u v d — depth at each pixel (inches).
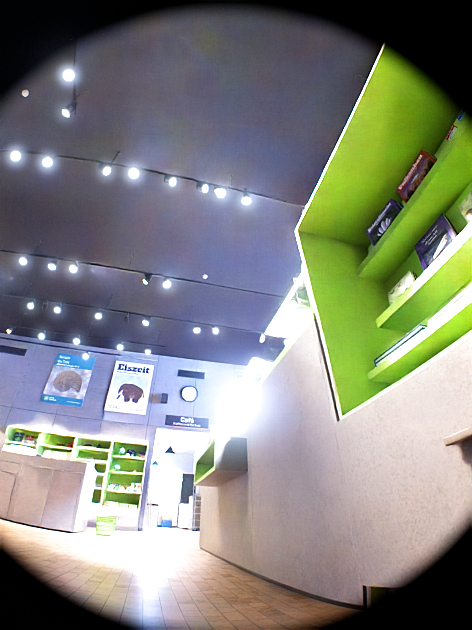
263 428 57.18
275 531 43.68
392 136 40.33
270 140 148.77
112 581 37.41
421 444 20.40
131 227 194.78
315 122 140.14
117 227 194.60
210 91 129.43
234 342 312.67
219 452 63.46
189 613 25.36
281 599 31.10
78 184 167.95
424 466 19.65
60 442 253.72
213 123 142.00
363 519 24.65
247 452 64.74
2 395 263.64
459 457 16.95
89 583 33.55
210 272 228.69
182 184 170.04
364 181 46.80
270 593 34.63
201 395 318.91
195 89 128.61
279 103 133.44
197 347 321.65
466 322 26.28
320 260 50.87
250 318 277.41
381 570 20.57
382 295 49.23
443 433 18.68
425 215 40.02
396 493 21.67
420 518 18.68
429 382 20.79
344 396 34.30
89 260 218.59
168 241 204.50
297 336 48.00
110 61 115.91
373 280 51.38
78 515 131.37
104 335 303.39
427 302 38.56
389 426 24.14
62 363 299.71
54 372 291.47
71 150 150.68
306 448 39.35
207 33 108.30
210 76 123.89
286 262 219.70
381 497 23.19
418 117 37.43
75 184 167.83
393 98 35.77
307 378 42.42
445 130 38.26
